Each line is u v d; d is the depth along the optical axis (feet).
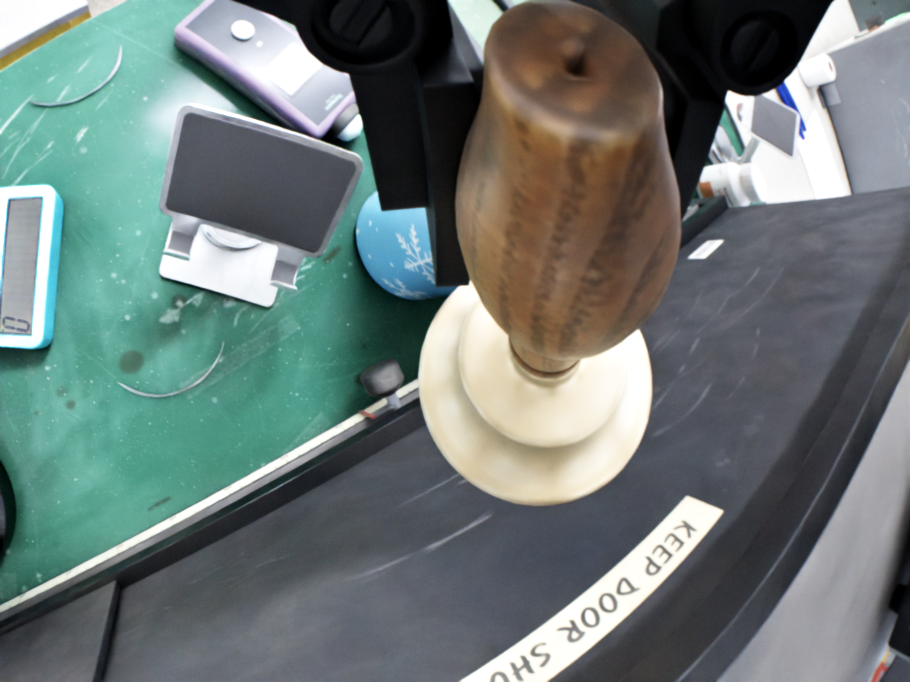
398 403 1.105
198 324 1.231
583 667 0.339
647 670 0.249
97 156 1.150
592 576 0.416
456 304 0.469
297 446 1.281
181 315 1.230
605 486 0.504
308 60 0.957
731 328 0.470
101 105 1.115
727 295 0.530
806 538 0.172
